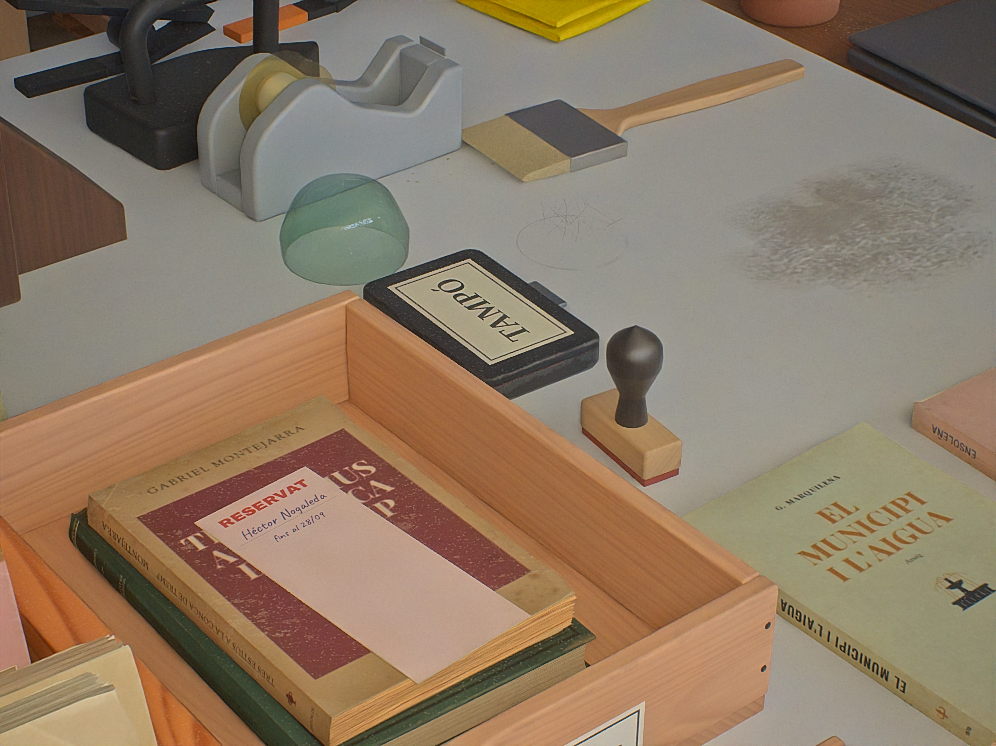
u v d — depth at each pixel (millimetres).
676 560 880
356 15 1471
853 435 1023
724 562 858
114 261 1187
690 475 1020
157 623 891
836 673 902
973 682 876
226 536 901
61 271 1177
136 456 984
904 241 1212
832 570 938
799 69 1386
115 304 1148
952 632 903
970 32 1492
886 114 1349
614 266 1186
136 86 1280
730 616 834
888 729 873
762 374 1095
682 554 875
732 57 1418
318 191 1241
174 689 876
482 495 984
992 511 974
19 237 1160
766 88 1374
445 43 1434
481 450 971
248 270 1179
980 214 1240
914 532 961
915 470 1000
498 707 859
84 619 719
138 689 623
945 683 876
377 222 1226
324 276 1175
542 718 784
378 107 1252
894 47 1470
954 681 877
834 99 1366
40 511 962
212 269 1180
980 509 975
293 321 1011
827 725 875
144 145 1274
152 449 988
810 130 1329
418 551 893
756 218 1234
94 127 1311
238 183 1235
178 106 1286
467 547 896
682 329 1131
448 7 1484
